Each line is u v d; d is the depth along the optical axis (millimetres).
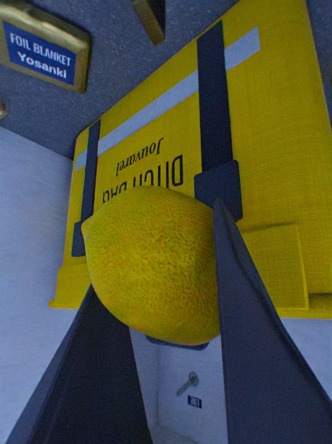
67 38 242
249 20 214
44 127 396
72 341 94
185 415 516
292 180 164
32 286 395
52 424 80
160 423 556
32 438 75
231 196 182
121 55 280
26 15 224
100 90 327
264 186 176
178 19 245
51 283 420
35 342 385
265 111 187
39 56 258
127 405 106
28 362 373
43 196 433
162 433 520
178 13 240
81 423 88
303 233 154
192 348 265
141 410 111
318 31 257
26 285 388
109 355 106
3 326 355
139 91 309
